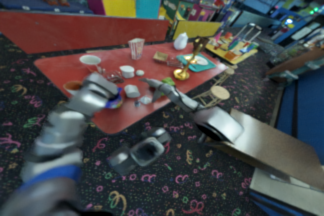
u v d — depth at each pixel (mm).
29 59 1301
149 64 786
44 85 1162
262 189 1149
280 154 979
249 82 2628
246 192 1085
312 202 1219
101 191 803
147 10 2035
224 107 1790
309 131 1299
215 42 1552
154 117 1305
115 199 798
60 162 184
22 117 938
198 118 196
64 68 558
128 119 490
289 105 2025
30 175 159
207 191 995
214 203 955
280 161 931
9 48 1315
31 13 585
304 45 3217
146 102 538
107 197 793
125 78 636
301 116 1593
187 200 914
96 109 196
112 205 776
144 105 560
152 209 821
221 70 1060
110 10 1678
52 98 1104
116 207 775
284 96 2453
